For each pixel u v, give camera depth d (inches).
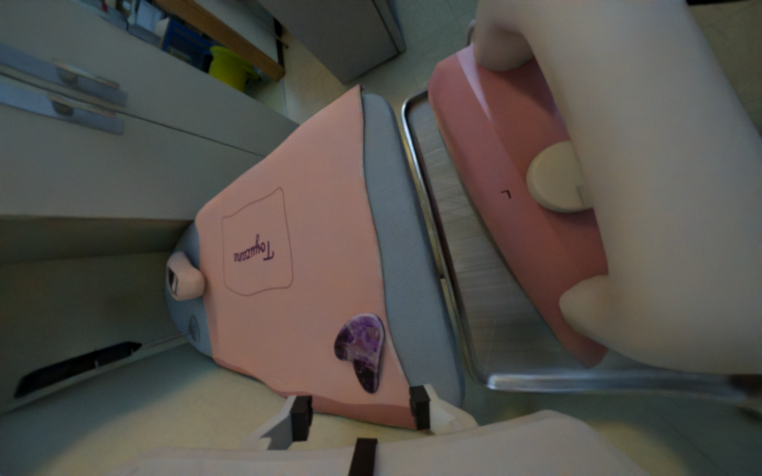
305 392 8.78
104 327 18.25
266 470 2.22
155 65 15.68
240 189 11.65
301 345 8.90
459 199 6.50
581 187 2.96
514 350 5.60
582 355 3.92
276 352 9.92
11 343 13.55
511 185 3.88
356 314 7.33
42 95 9.63
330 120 7.95
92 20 12.12
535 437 2.50
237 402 10.48
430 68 36.79
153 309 22.80
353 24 32.25
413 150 6.84
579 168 3.00
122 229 13.99
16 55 9.28
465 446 2.53
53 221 9.68
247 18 50.38
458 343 12.52
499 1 2.31
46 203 9.12
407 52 39.19
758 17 17.39
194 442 7.57
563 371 4.94
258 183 10.71
